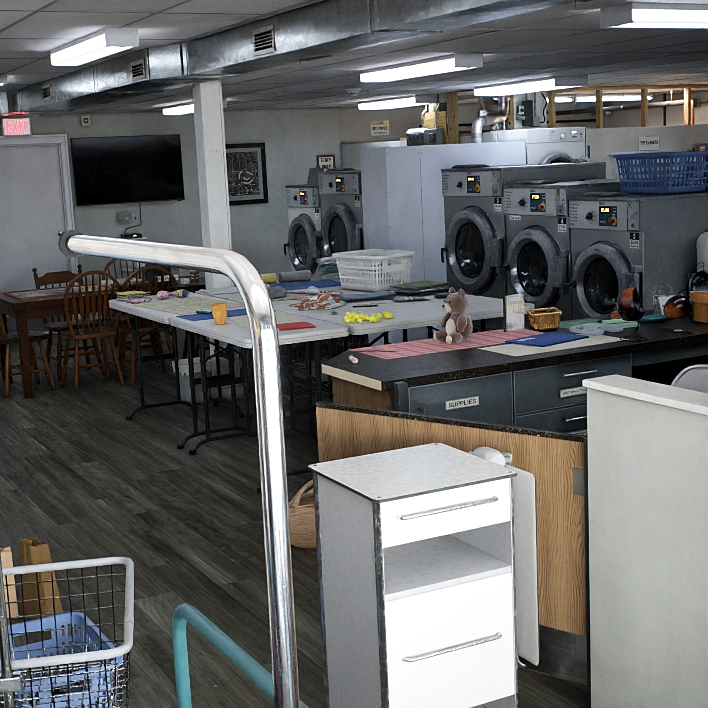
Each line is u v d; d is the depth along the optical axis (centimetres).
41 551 465.3
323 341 1142.8
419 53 713.5
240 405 861.4
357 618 327.3
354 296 746.4
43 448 757.0
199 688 400.2
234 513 597.5
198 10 599.1
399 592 314.4
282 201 1399.7
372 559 314.3
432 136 1209.6
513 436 359.8
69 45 719.5
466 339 520.8
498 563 332.4
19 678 259.0
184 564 524.9
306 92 1078.8
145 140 1302.2
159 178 1315.2
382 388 441.5
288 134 1392.3
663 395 308.5
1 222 1253.0
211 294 818.9
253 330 107.2
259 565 519.0
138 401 893.9
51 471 698.2
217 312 666.0
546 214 833.8
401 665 317.7
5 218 1254.4
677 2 515.4
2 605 256.3
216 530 571.3
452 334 514.0
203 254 115.0
